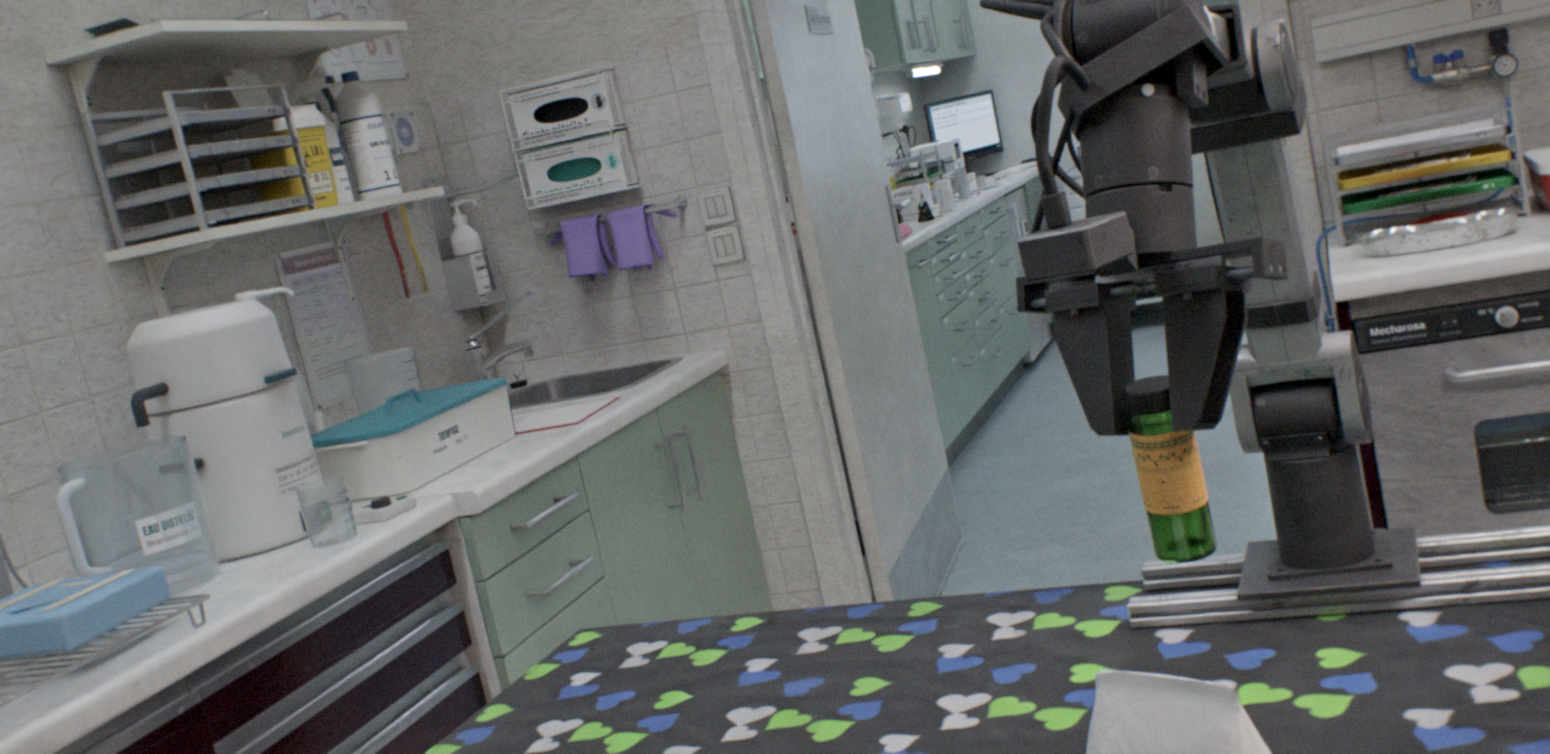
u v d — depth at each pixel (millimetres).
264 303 3020
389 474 2585
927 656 1282
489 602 2527
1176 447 835
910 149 7637
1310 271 1167
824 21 4039
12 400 2430
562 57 3557
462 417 2760
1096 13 843
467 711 2484
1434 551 1236
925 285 5528
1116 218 798
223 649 1969
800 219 3579
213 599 2112
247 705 2023
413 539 2381
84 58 2634
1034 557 4410
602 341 3668
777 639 1406
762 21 3511
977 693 1181
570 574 2700
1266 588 1198
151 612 1972
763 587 3629
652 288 3597
